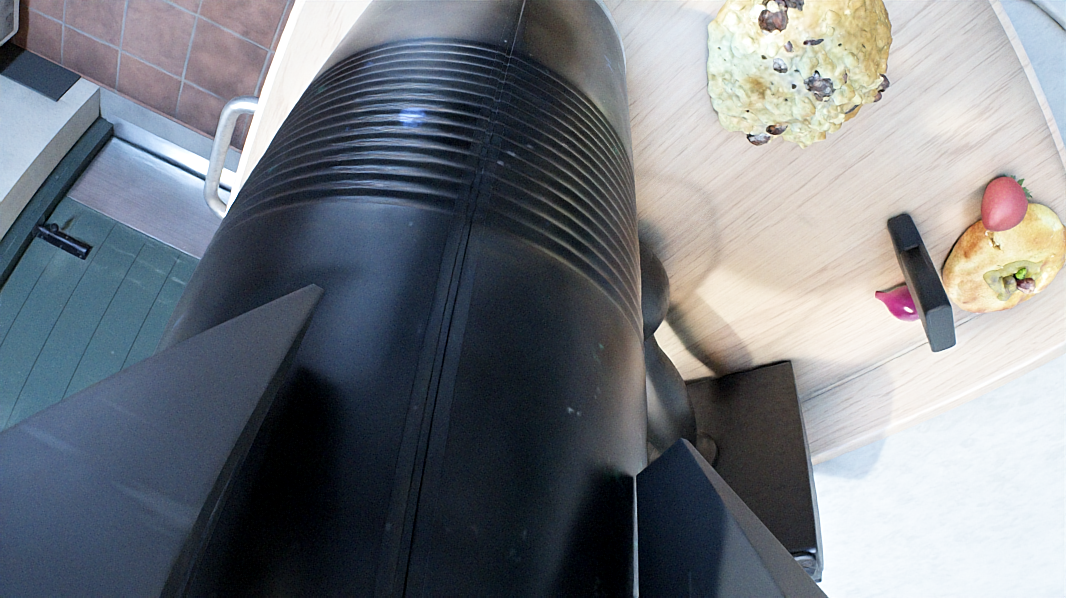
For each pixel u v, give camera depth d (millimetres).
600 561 67
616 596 67
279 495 52
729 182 226
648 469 80
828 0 142
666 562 70
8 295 944
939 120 186
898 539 288
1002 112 176
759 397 313
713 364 343
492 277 76
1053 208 210
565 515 65
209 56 1119
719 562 64
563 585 60
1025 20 309
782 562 61
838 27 147
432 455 59
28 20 954
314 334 64
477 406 65
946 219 228
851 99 169
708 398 333
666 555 71
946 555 257
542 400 70
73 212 1131
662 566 71
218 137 305
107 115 1236
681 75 188
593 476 71
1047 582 198
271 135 218
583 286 87
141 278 1196
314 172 84
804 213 236
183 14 1023
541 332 76
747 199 233
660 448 280
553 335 77
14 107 967
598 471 73
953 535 259
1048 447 229
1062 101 272
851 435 331
